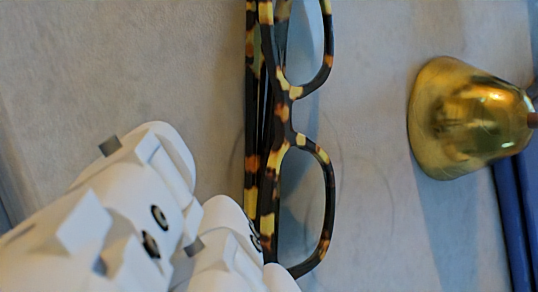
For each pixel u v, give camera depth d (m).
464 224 0.383
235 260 0.112
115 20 0.239
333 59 0.310
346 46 0.315
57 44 0.226
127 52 0.243
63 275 0.053
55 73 0.226
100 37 0.236
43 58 0.223
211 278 0.102
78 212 0.062
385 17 0.332
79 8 0.230
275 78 0.261
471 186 0.386
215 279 0.102
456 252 0.379
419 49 0.350
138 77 0.247
